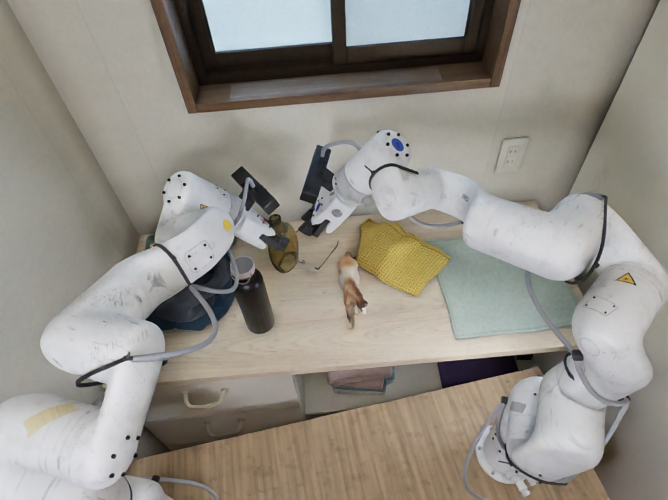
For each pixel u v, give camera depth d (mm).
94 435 518
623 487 1254
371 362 1124
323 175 860
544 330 1153
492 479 1021
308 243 1373
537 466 740
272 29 1099
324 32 1113
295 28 1101
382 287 1260
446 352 1130
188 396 1202
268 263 1333
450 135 1236
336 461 1061
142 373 555
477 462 1044
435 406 1129
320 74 1154
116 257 1282
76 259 1079
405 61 1143
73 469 515
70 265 1052
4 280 836
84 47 991
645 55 1028
